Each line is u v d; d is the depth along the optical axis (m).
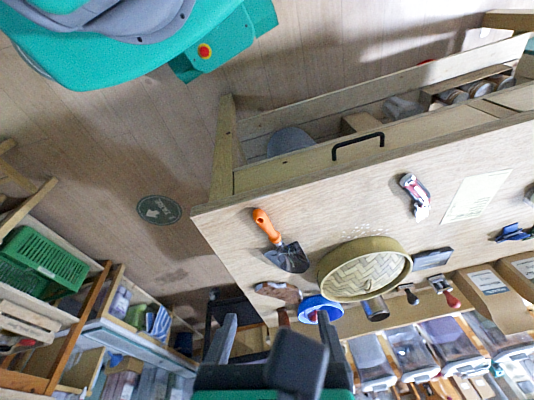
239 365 0.176
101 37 0.303
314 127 1.063
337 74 1.142
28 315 1.255
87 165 1.274
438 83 1.008
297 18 0.976
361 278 0.578
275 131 1.061
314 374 0.098
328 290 0.639
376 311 0.702
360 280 0.582
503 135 0.420
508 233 0.633
